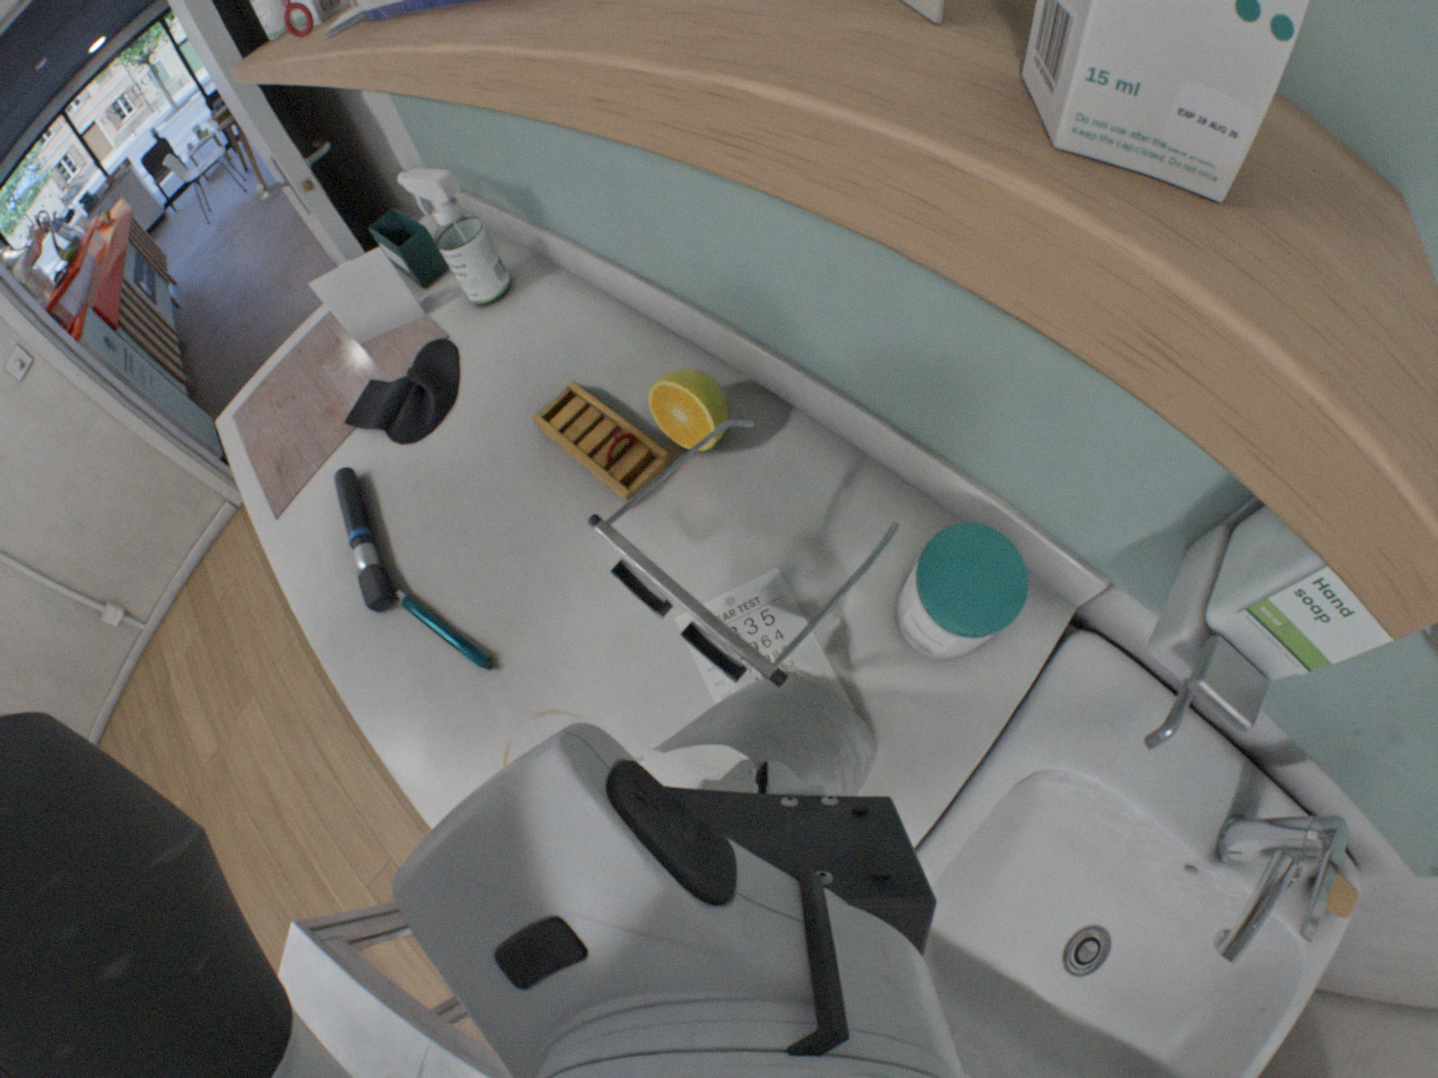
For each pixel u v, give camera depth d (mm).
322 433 635
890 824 177
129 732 1340
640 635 500
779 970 75
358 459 612
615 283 634
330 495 596
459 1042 401
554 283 692
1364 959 380
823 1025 63
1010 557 396
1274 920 331
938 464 476
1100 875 494
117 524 1218
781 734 310
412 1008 417
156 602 1487
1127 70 56
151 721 1357
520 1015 80
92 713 1279
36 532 888
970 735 440
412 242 660
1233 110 52
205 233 2926
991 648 468
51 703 1056
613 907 81
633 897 81
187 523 1507
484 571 537
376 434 624
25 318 610
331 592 544
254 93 515
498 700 485
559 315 666
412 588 537
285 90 970
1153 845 438
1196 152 63
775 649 484
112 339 1163
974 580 392
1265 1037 262
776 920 88
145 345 1428
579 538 542
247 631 1475
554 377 625
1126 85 58
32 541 878
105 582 1233
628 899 81
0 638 779
